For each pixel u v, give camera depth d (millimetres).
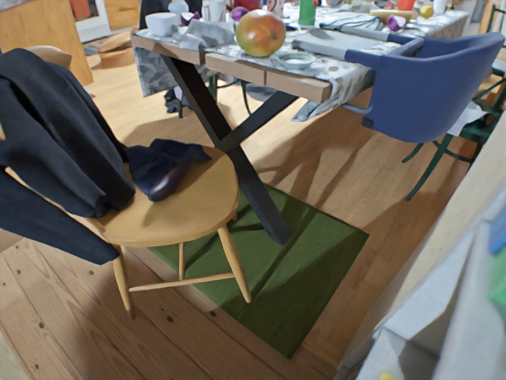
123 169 774
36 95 524
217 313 948
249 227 1231
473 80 586
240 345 869
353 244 1168
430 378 445
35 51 577
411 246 1164
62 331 871
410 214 1305
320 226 1240
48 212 568
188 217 690
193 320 927
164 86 1179
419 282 434
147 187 769
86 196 579
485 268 241
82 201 537
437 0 1494
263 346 867
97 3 3474
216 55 742
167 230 660
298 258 1114
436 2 1506
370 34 915
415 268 526
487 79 1540
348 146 1734
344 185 1457
